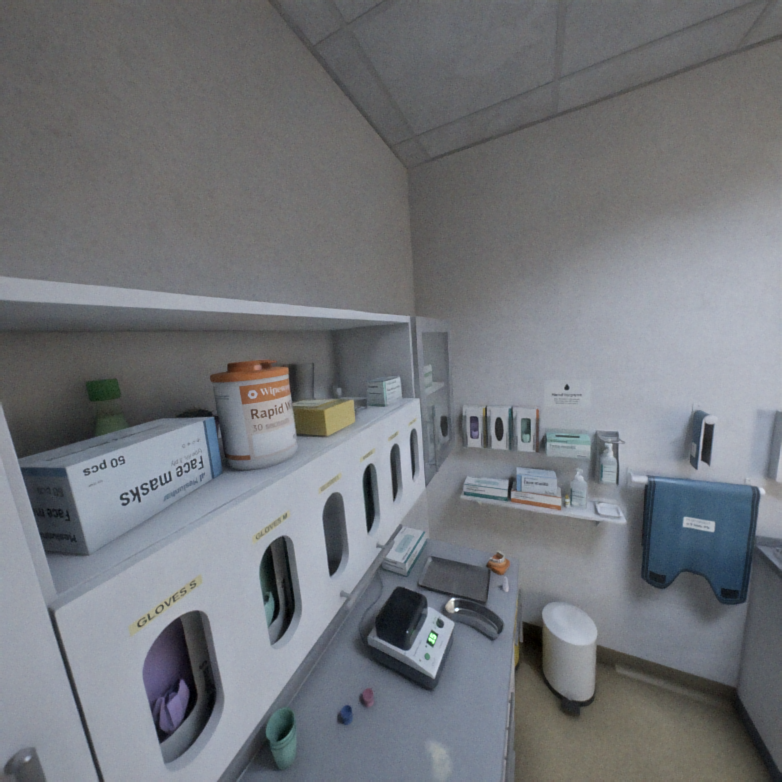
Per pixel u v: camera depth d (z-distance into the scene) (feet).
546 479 5.158
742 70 3.715
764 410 4.163
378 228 4.665
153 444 1.229
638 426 4.819
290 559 1.601
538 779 4.301
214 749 1.184
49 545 1.031
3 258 1.392
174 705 1.180
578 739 4.684
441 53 3.412
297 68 3.089
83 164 1.637
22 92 1.443
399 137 4.769
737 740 4.534
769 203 3.811
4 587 0.715
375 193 4.577
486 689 2.900
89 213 1.659
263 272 2.712
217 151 2.320
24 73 1.448
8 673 0.720
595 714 4.968
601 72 3.842
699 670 5.055
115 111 1.760
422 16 3.004
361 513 2.171
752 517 4.165
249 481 1.479
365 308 4.318
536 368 5.311
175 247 2.053
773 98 3.649
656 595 5.132
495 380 5.651
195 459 1.426
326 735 2.652
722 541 4.344
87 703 0.849
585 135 4.465
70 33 1.590
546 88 4.014
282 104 2.909
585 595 5.639
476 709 2.752
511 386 5.547
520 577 6.129
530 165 4.823
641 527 5.050
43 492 0.990
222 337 2.322
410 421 3.004
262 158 2.699
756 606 4.434
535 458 5.589
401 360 3.225
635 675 5.455
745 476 4.370
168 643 1.231
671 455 4.701
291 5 2.816
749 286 4.015
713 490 4.299
